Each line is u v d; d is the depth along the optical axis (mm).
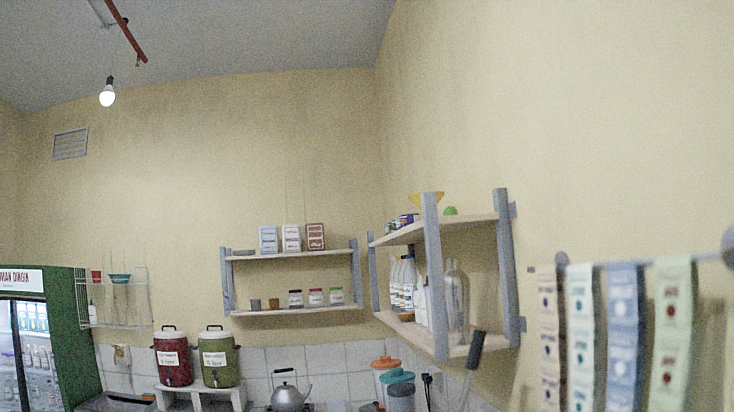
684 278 389
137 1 1651
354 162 2744
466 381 872
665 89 482
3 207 2088
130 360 2283
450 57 1378
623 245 618
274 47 2440
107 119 2517
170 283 2443
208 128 2629
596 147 679
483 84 1140
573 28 693
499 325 1123
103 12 1621
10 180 2192
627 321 498
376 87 2801
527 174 942
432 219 1006
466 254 1363
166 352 2131
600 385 577
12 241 2191
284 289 2556
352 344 2567
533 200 922
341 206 2688
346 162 2736
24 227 2265
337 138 2751
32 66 1797
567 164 777
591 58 657
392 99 2331
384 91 2540
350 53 2635
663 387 399
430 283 995
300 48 2497
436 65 1532
